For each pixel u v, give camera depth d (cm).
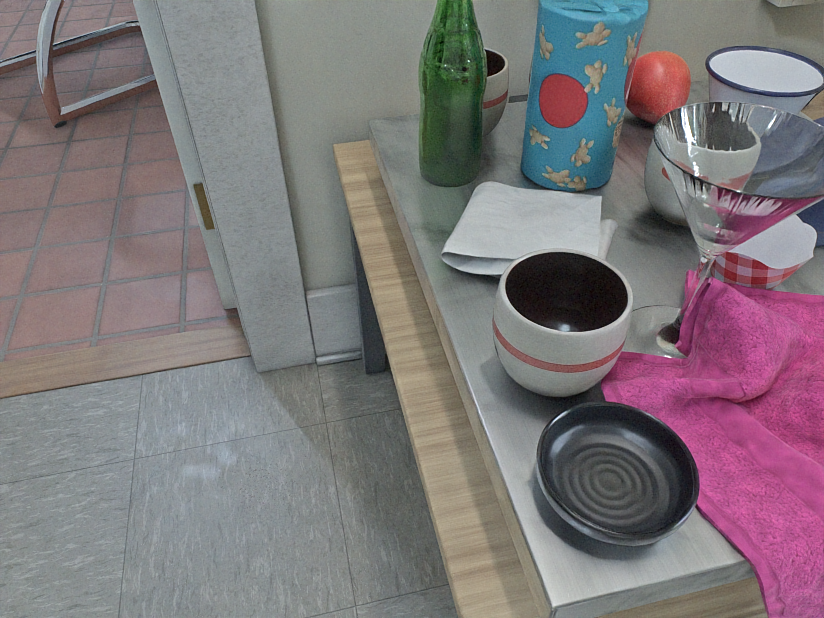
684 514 36.1
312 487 97.7
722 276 52.9
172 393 111.1
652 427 41.1
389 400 109.6
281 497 96.5
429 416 54.1
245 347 118.3
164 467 100.4
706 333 43.6
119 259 137.8
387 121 75.3
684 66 70.5
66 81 202.2
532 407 44.9
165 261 137.1
